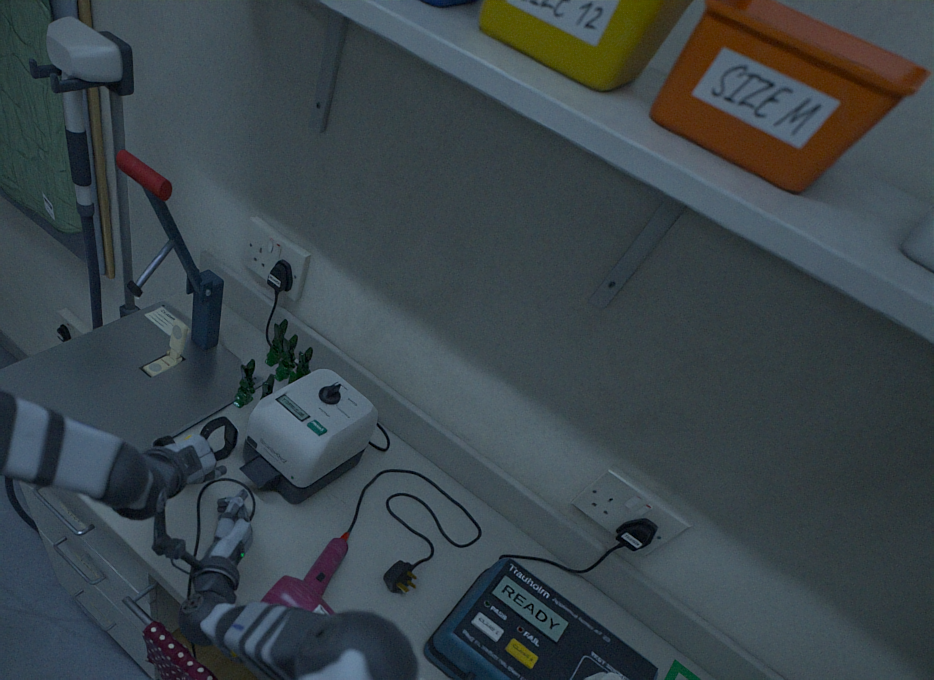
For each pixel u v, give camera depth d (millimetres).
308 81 760
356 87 723
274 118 827
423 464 998
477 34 476
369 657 335
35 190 1229
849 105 368
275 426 808
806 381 594
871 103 361
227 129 894
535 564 926
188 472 648
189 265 847
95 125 1065
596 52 436
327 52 708
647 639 889
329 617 371
